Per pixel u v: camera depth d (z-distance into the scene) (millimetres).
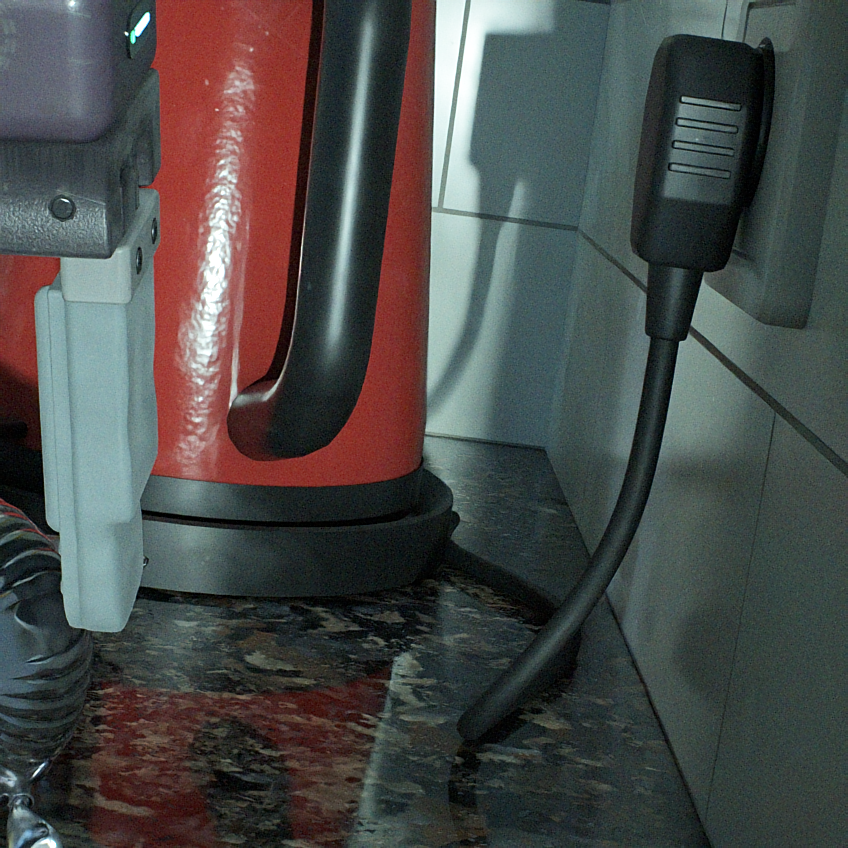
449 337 908
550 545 732
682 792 492
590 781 491
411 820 450
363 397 628
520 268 903
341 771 474
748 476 472
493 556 704
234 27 595
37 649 393
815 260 429
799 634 403
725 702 464
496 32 884
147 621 571
